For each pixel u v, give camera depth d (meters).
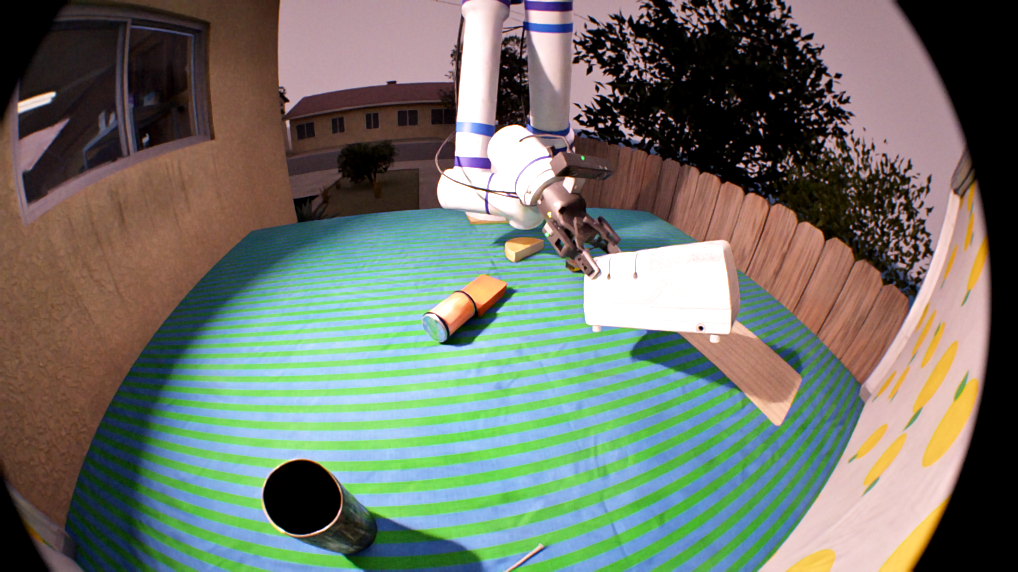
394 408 0.385
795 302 0.701
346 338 0.498
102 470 0.133
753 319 0.570
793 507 0.180
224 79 0.754
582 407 0.393
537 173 0.447
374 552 0.219
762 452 0.277
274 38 1.050
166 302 0.621
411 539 0.237
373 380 0.424
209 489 0.221
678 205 1.326
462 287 0.651
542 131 0.739
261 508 0.228
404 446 0.336
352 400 0.389
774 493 0.214
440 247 0.823
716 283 0.253
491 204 0.620
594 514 0.260
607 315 0.389
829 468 0.194
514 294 0.634
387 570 0.204
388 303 0.592
